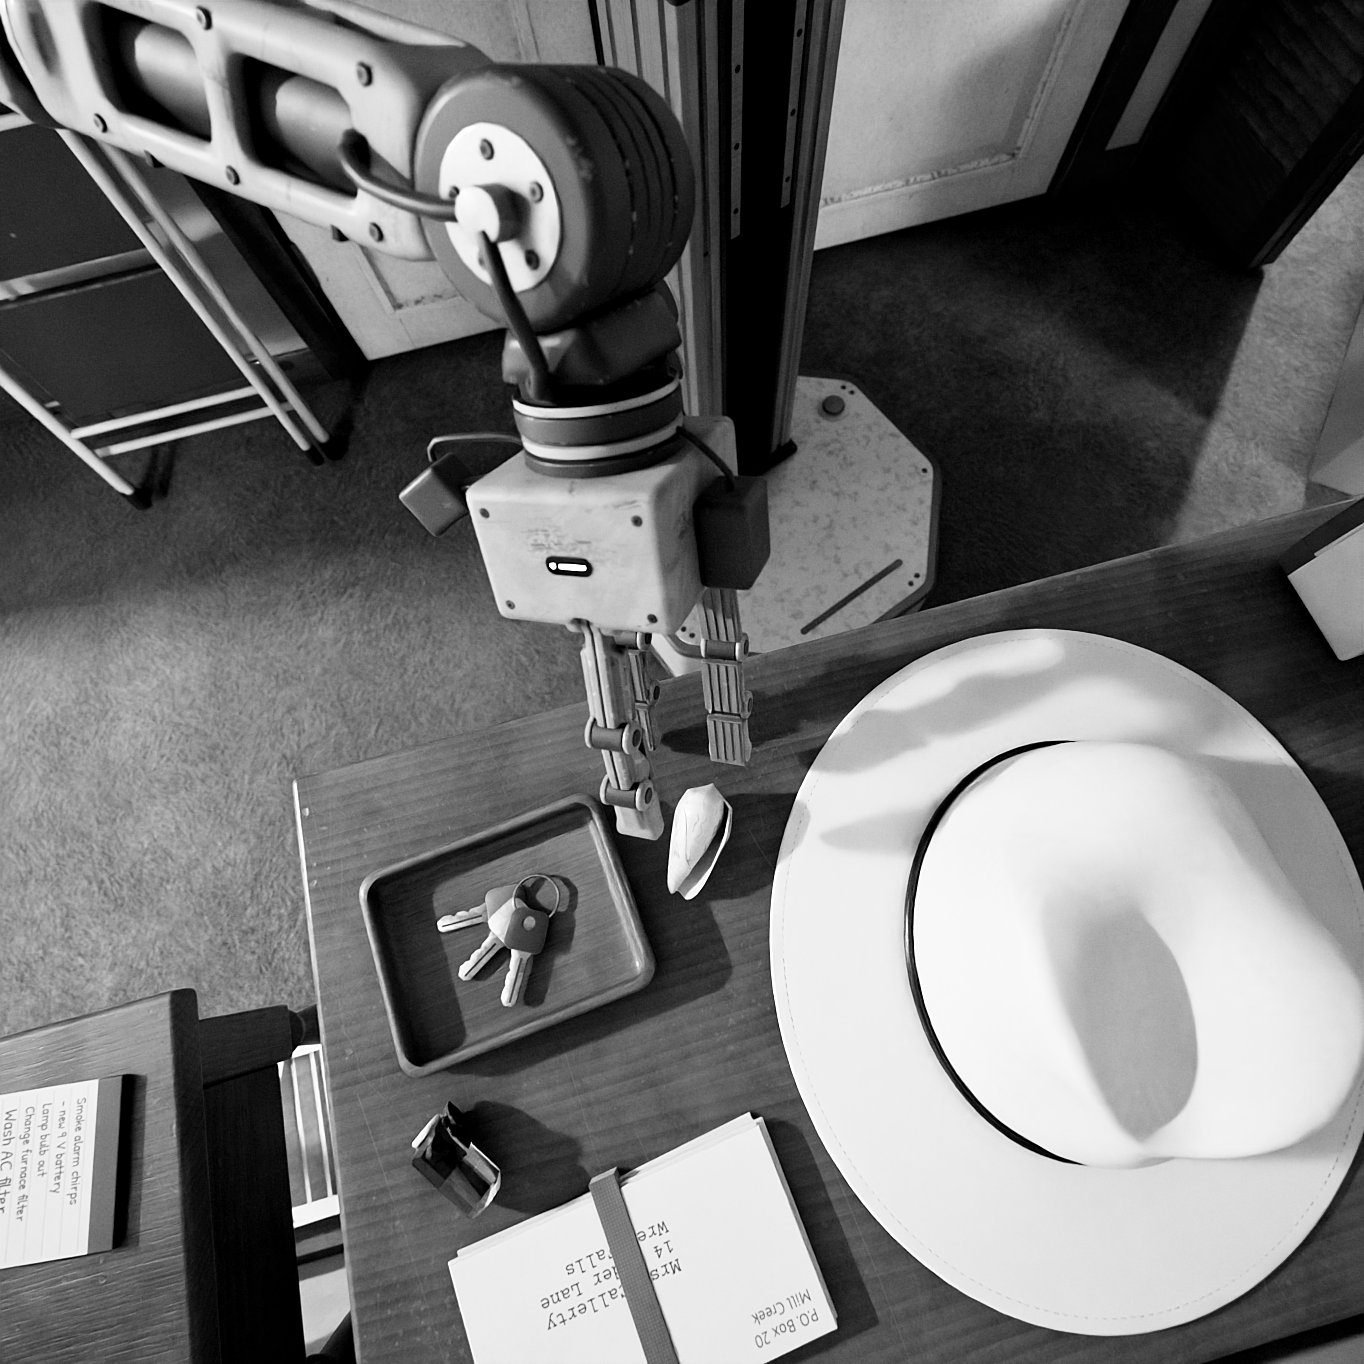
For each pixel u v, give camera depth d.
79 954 1.232
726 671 0.383
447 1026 0.408
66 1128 0.421
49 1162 0.417
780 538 1.107
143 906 1.250
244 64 0.246
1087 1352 0.360
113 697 1.358
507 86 0.206
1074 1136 0.326
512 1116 0.399
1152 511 1.383
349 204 0.252
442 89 0.215
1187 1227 0.369
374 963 0.424
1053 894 0.311
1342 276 1.513
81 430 1.271
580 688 1.329
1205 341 1.482
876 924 0.415
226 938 1.230
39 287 1.222
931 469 1.129
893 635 0.467
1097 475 1.408
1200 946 0.313
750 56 0.575
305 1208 0.871
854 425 1.156
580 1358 0.359
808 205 0.748
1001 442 1.436
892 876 0.422
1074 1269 0.365
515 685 1.335
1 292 1.213
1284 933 0.305
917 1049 0.396
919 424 1.454
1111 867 0.319
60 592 1.423
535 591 0.297
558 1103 0.400
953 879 0.367
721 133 0.613
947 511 1.399
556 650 1.351
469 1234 0.384
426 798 0.449
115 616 1.404
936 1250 0.369
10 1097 0.427
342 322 1.447
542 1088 0.402
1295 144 1.336
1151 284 1.526
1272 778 0.430
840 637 0.468
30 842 1.289
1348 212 1.557
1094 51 1.321
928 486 1.122
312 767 1.307
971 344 1.502
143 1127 0.425
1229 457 1.408
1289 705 0.445
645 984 0.397
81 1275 0.405
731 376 0.900
